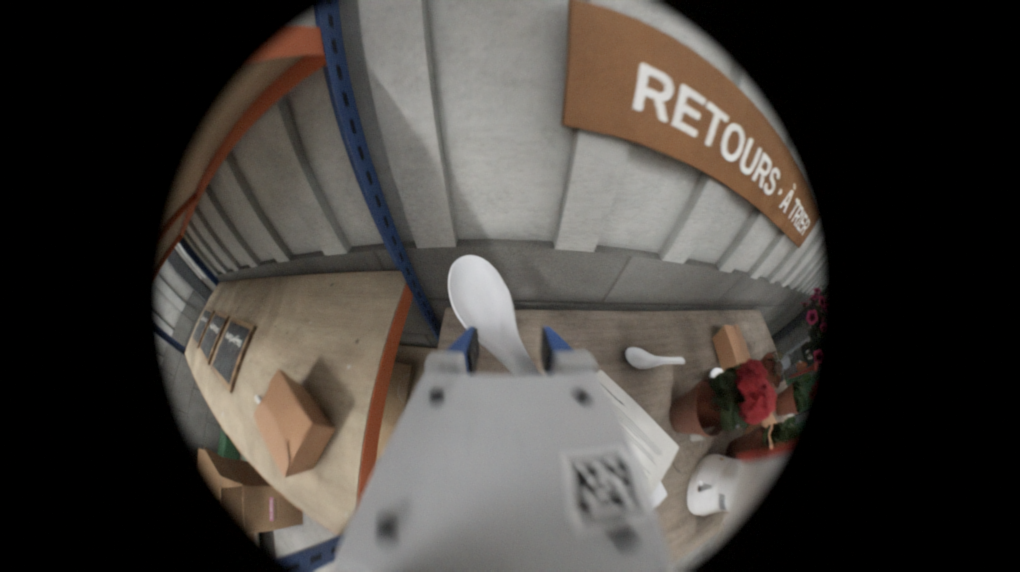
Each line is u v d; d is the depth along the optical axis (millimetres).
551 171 244
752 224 180
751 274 287
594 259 344
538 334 415
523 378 78
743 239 215
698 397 256
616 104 131
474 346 124
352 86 131
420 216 293
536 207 295
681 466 201
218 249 294
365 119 175
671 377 324
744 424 109
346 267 394
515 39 103
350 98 128
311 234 335
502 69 137
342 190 262
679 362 292
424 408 64
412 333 654
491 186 271
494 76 145
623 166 200
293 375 247
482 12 74
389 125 175
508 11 72
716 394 209
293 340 291
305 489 133
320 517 111
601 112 144
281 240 334
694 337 372
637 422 281
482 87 157
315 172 224
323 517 112
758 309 421
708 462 167
